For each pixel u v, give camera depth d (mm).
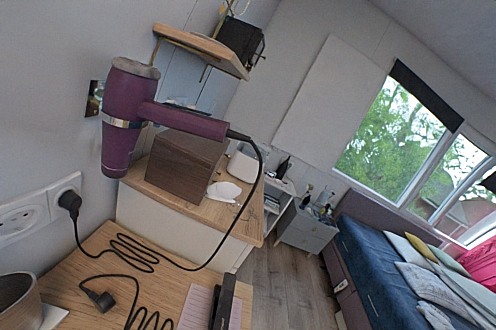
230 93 1525
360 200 1897
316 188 2005
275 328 1069
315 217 1677
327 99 1636
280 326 1096
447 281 1313
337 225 1909
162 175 442
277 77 1632
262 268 1532
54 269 281
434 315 873
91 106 257
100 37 210
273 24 1458
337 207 2007
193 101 781
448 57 1341
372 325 966
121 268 365
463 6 987
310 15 1403
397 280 1177
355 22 1385
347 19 1383
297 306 1308
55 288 262
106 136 253
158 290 370
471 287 1260
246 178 712
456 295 1248
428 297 1056
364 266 1309
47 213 236
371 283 1162
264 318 1112
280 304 1269
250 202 615
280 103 1716
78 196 274
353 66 1506
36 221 221
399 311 873
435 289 1091
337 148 1797
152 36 322
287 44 1518
